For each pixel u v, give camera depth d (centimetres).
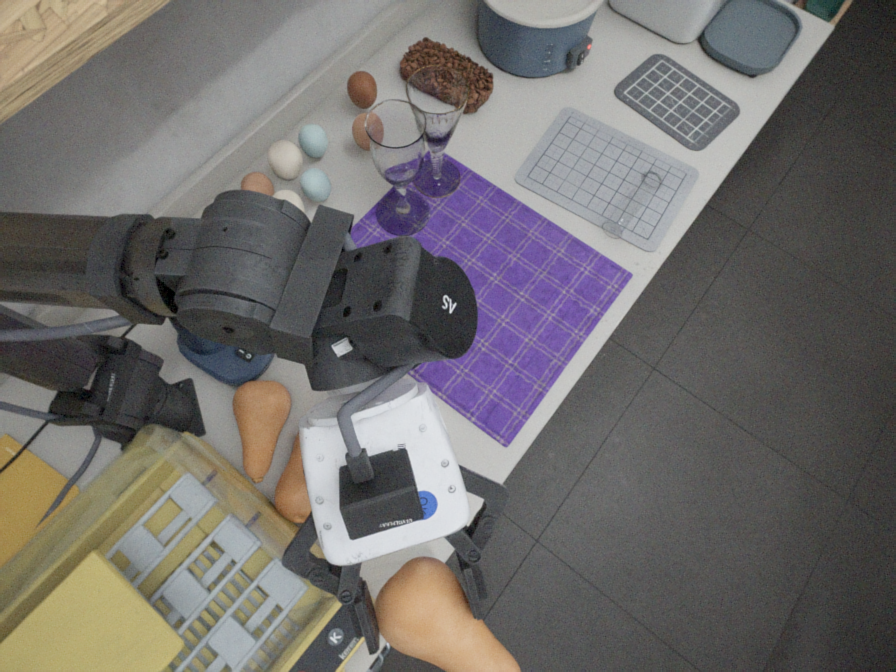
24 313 74.7
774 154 202.7
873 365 174.2
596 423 165.8
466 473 39.8
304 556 39.0
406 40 100.4
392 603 40.9
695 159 92.3
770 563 152.9
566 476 160.1
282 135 91.9
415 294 30.6
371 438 36.7
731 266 185.8
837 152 203.6
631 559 152.5
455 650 40.2
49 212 69.0
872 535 156.1
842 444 165.1
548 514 156.2
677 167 91.2
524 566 151.3
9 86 34.1
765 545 154.5
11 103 34.7
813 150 203.7
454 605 41.3
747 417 167.4
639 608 148.2
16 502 70.3
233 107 82.7
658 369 172.3
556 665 143.0
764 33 101.0
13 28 35.5
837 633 147.1
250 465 70.1
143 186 78.1
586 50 95.3
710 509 157.6
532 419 76.1
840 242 189.9
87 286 31.4
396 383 40.5
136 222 31.9
